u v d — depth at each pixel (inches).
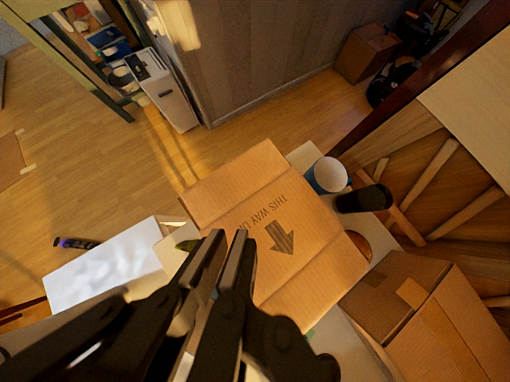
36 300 29.54
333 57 57.13
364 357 11.98
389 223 18.07
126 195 41.56
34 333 8.26
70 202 39.72
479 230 10.79
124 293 15.39
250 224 8.08
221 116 47.43
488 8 4.76
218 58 31.47
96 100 48.92
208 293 2.52
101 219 39.33
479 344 8.21
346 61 56.12
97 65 44.51
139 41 45.99
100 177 42.25
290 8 31.11
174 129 48.19
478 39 5.42
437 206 12.67
